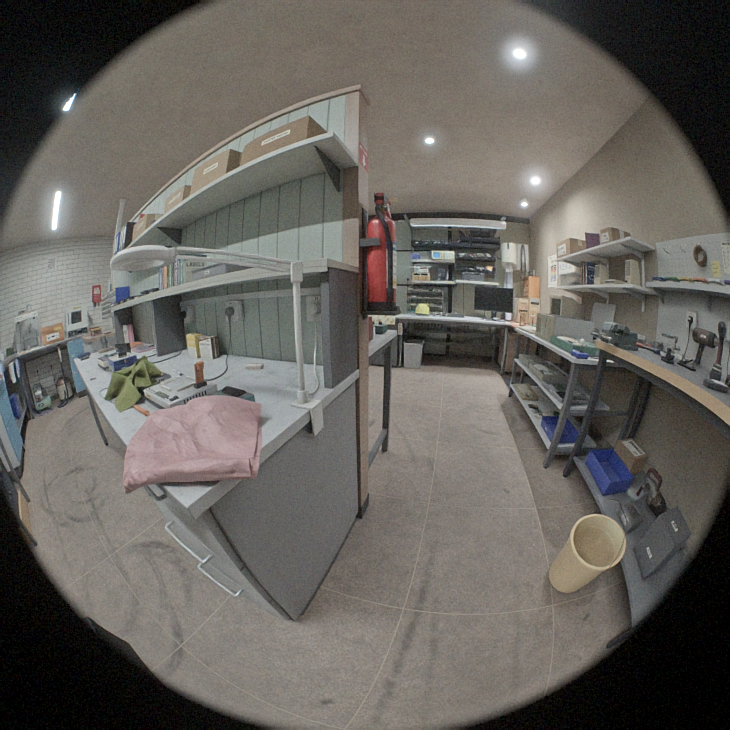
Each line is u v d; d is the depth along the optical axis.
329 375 0.621
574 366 0.992
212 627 0.302
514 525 0.809
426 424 1.870
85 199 0.893
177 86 0.424
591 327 1.241
